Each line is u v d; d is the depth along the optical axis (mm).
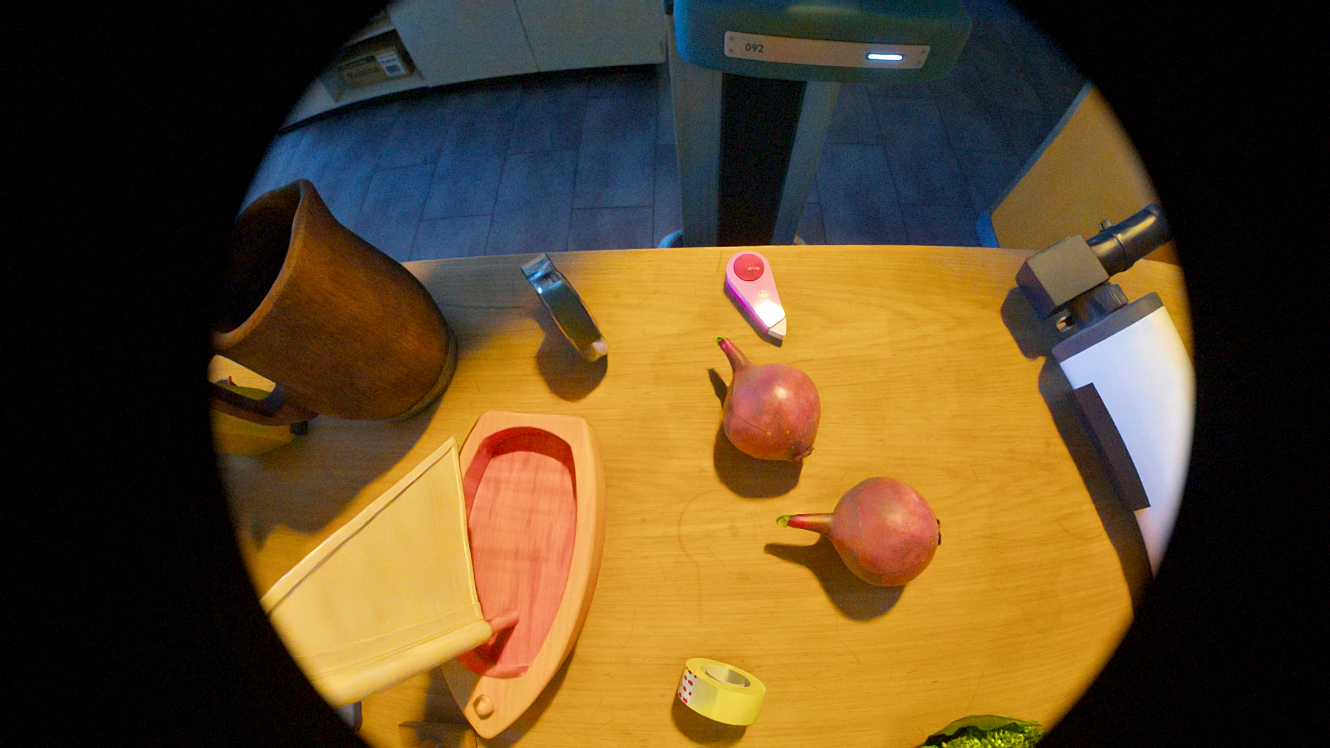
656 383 361
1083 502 324
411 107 1730
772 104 658
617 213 1507
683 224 955
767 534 323
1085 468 333
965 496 329
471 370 367
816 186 1537
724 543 321
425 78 1593
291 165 1665
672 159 1583
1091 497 325
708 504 330
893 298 384
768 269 375
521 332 377
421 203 1545
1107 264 311
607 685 290
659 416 352
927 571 312
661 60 1620
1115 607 294
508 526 303
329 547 151
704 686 246
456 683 248
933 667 290
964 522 322
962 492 330
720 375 363
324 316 226
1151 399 265
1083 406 314
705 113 679
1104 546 312
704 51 409
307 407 274
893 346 369
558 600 287
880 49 381
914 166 1570
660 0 1421
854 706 283
